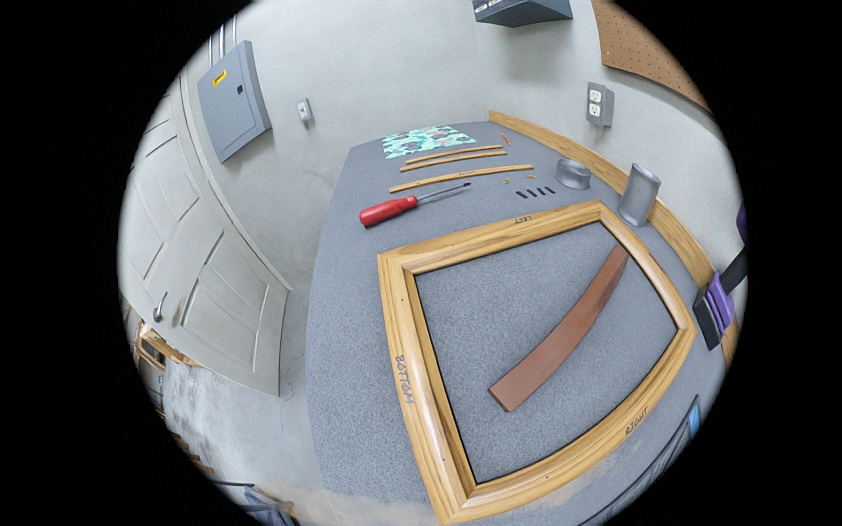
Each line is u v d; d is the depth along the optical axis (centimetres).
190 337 35.5
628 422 7.3
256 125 52.3
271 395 78.2
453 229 30.1
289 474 43.8
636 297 17.3
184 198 40.2
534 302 20.6
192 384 65.0
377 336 20.5
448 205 34.4
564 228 26.0
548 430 11.3
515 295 21.6
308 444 63.7
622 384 11.5
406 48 54.8
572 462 7.2
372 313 22.5
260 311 100.7
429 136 66.3
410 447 12.4
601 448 6.9
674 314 12.3
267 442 57.0
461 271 24.9
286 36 27.9
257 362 78.9
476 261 25.6
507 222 26.9
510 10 18.7
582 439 8.9
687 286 14.1
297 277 136.3
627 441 6.4
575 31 15.4
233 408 67.2
